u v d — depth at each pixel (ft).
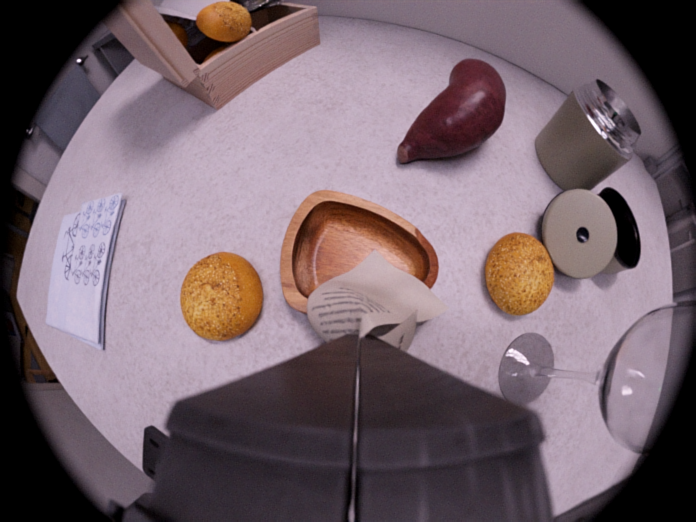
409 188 0.784
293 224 0.653
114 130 0.916
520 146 0.838
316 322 0.543
